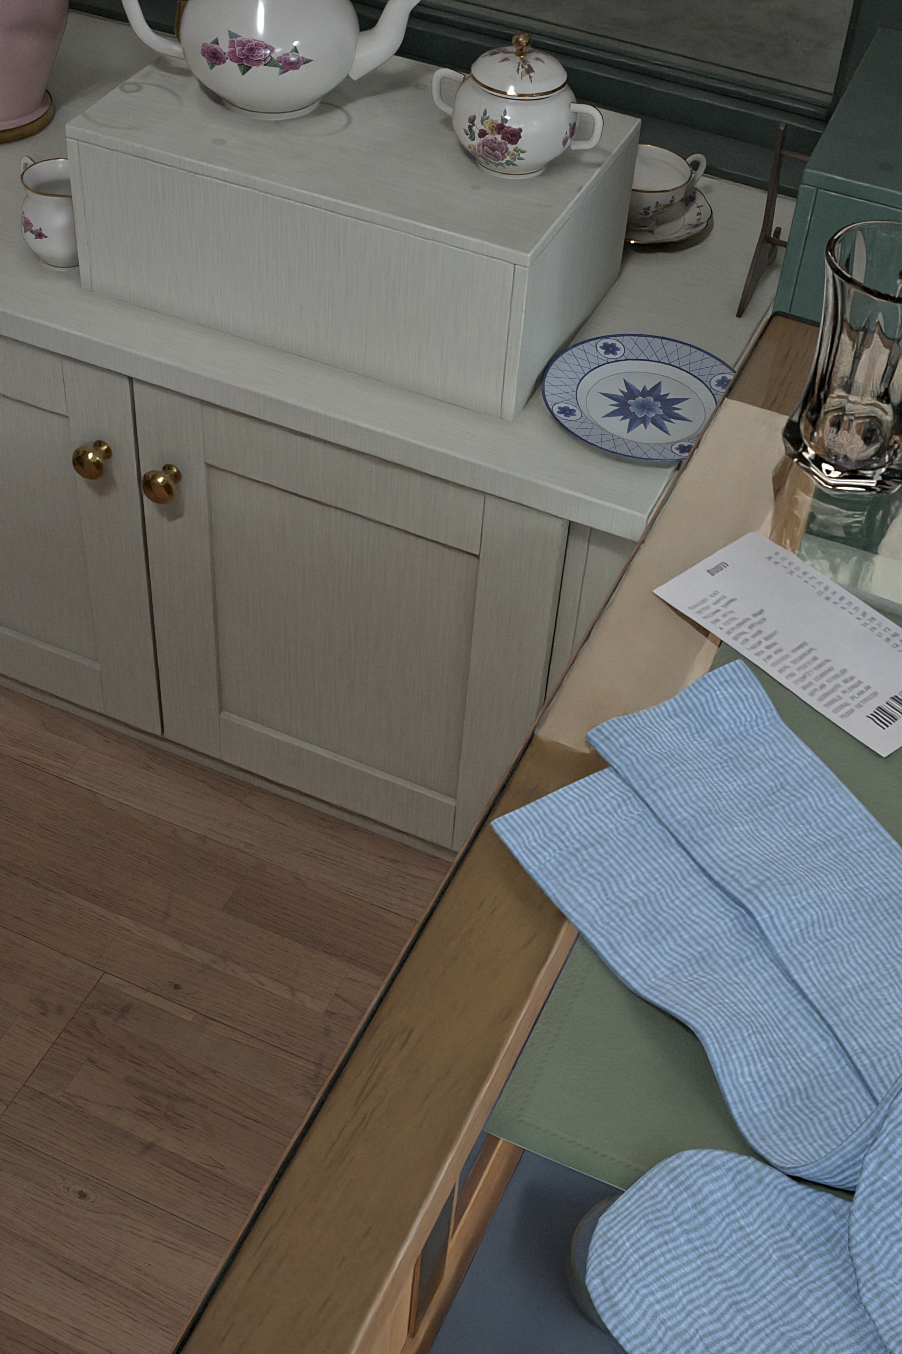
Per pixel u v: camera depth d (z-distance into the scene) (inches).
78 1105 60.11
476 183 52.94
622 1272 18.77
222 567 62.43
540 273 51.71
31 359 59.01
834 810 23.95
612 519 52.24
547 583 55.65
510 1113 20.35
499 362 53.13
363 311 54.06
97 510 62.81
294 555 60.37
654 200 61.45
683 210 64.20
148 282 57.09
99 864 67.86
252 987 64.17
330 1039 62.75
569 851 23.20
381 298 53.42
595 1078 20.77
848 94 46.92
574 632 57.69
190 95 56.06
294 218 52.79
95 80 69.88
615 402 55.36
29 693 73.99
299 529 59.38
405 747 64.78
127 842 68.75
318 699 65.10
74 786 70.68
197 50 53.07
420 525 56.36
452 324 52.92
